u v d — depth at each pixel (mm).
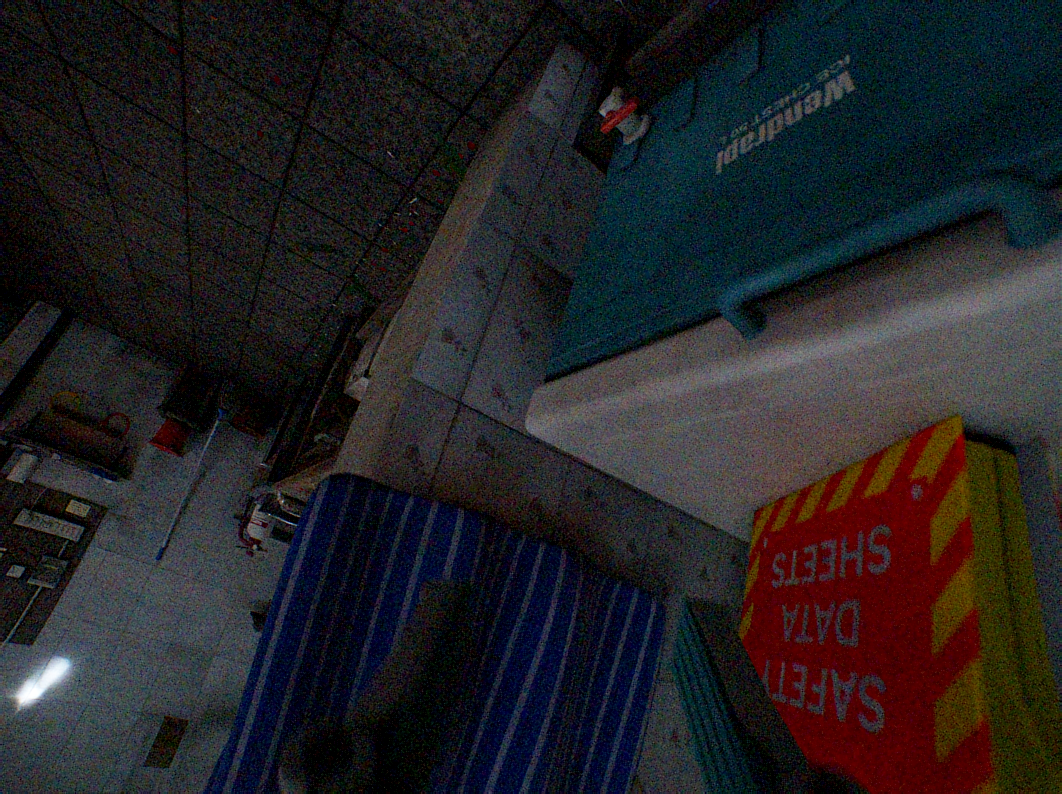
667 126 480
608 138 607
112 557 2852
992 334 184
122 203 1561
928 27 249
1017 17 209
